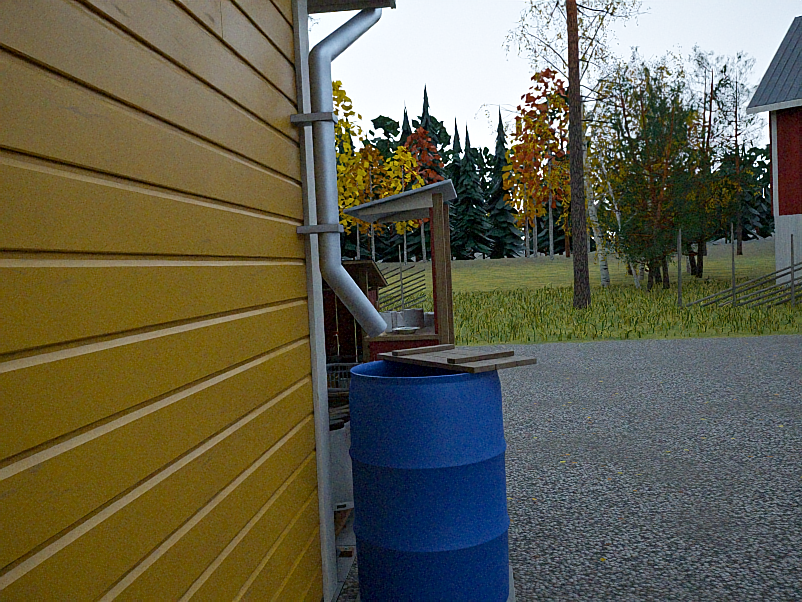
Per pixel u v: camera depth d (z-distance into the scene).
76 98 1.093
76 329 1.065
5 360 0.918
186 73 1.535
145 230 1.297
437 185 3.207
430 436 2.403
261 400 1.921
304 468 2.336
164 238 1.374
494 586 2.519
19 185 0.948
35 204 0.980
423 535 2.418
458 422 2.422
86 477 1.075
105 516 1.127
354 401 2.559
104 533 1.118
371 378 2.479
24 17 0.975
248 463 1.796
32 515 0.946
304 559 2.289
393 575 2.462
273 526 1.980
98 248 1.136
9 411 0.909
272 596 1.971
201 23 1.626
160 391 1.329
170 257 1.415
